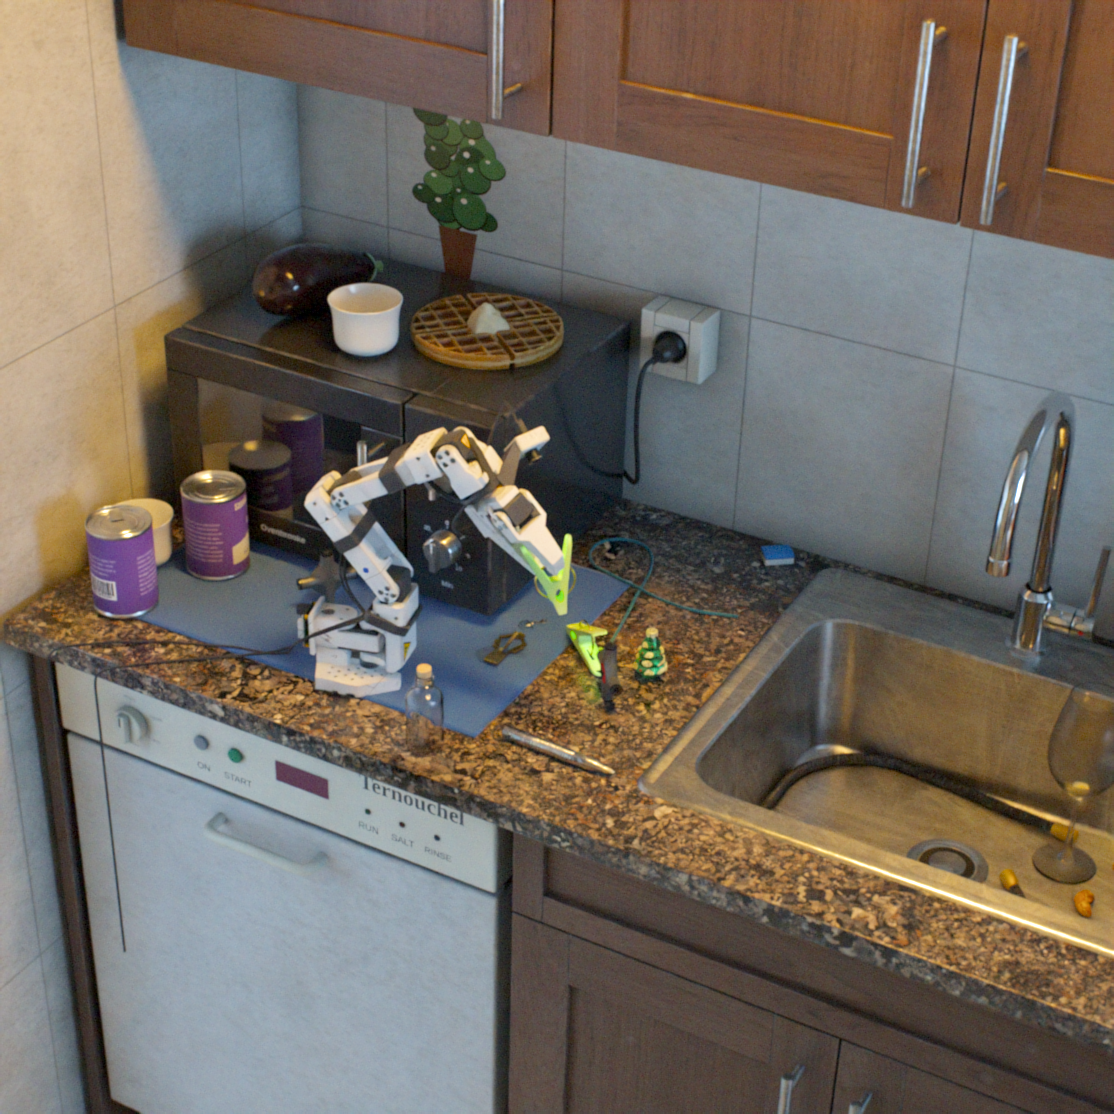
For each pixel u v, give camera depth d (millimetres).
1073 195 1821
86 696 2408
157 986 2613
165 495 2589
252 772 2326
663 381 2528
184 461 2477
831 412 2433
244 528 2425
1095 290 2206
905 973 1936
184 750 2366
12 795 2482
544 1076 2318
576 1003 2249
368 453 2287
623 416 2528
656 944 2137
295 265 2389
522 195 2504
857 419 2420
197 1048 2632
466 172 2527
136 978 2627
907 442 2402
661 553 2522
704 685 2285
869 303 2343
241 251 2588
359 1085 2503
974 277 2267
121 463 2490
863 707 2442
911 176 1839
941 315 2307
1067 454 2219
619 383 2490
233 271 2584
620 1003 2203
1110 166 1801
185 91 2402
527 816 2084
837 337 2383
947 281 2285
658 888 2110
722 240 2398
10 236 2208
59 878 2616
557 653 2324
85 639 2326
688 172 2379
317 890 2373
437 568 2318
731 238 2391
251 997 2527
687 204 2399
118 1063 2736
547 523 2419
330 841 2323
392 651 2224
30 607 2379
